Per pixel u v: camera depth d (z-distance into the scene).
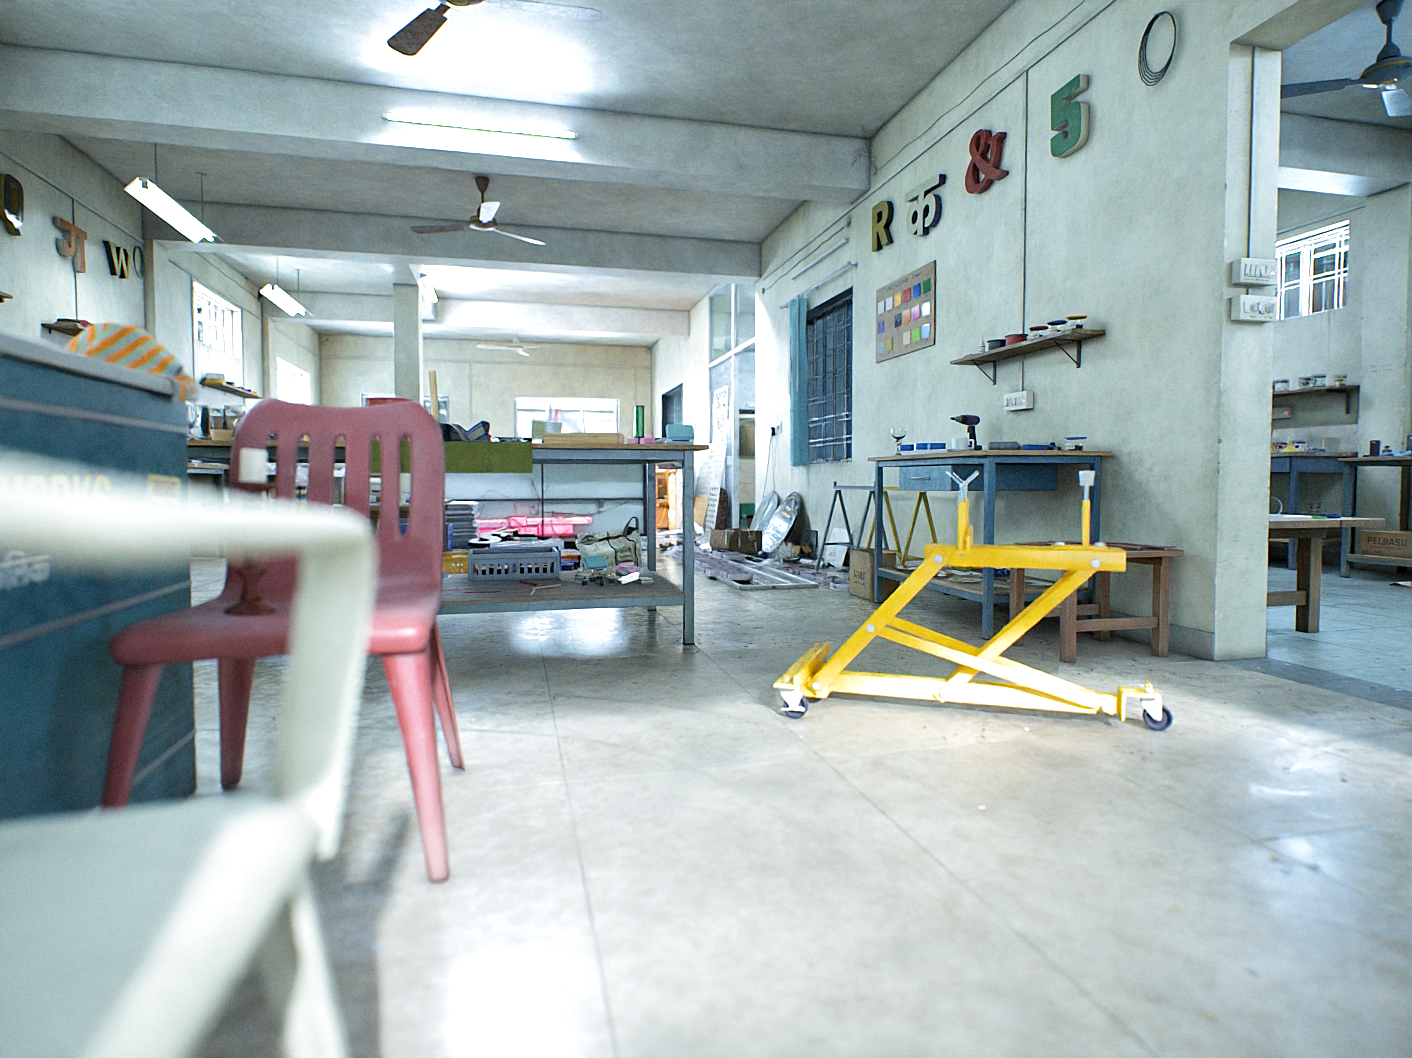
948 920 1.192
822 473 6.510
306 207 6.956
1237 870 1.343
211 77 4.593
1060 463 3.575
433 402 3.213
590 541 5.810
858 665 2.831
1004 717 2.209
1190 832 1.488
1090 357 3.495
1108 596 3.243
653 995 1.020
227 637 1.250
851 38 4.308
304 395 12.196
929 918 1.197
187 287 7.636
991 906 1.231
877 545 4.234
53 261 5.389
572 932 1.162
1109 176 3.372
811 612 3.965
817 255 6.562
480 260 7.375
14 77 4.365
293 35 4.269
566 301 10.628
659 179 5.396
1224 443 2.869
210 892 0.439
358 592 0.579
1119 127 3.314
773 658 2.944
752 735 2.057
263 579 1.632
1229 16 2.805
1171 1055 0.912
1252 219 2.849
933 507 4.807
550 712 2.264
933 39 4.319
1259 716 2.214
